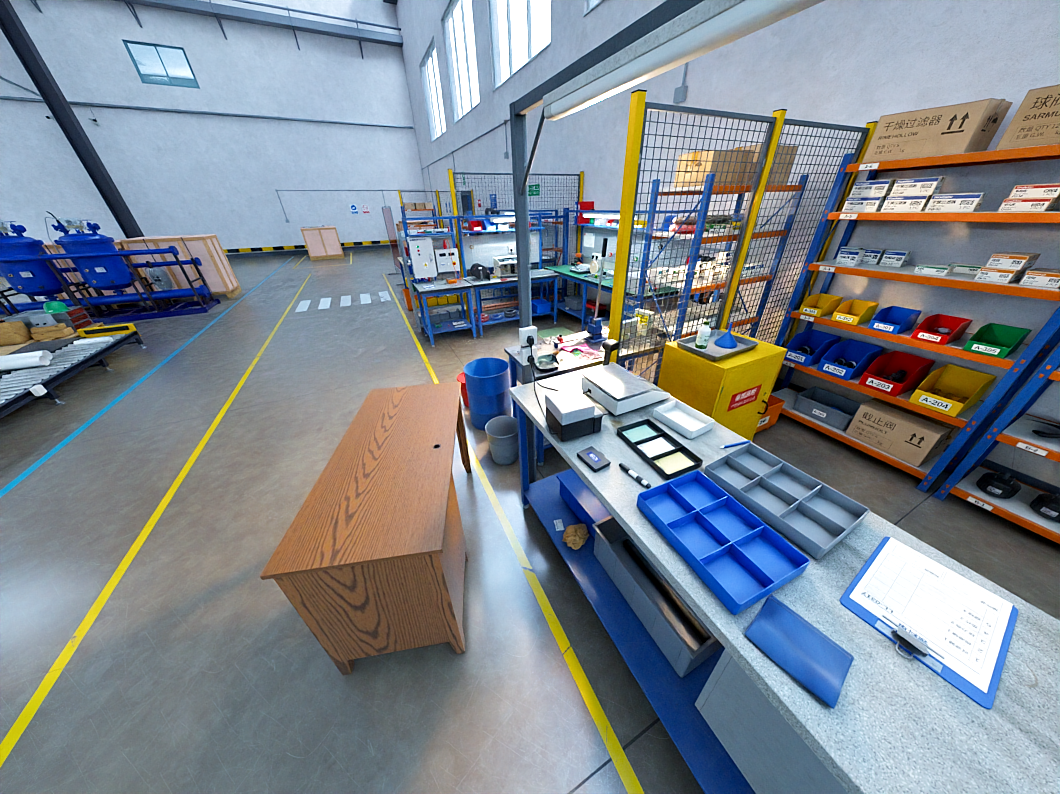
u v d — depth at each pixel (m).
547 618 1.578
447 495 1.284
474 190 9.905
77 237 5.529
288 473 2.492
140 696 1.368
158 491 2.364
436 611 1.275
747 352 2.081
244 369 4.152
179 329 5.634
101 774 1.184
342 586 1.119
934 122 1.849
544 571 1.780
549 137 5.839
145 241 6.636
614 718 1.271
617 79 0.767
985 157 1.703
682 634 1.364
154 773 1.181
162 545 1.980
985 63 1.903
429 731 1.251
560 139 5.570
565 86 0.927
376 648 1.340
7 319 4.508
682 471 1.155
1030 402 1.992
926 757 0.573
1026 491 2.041
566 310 5.552
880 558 0.879
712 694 0.942
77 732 1.280
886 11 2.175
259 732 1.263
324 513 1.223
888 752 0.578
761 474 1.154
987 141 1.874
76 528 2.105
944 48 2.012
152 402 3.479
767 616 0.761
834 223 2.602
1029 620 0.751
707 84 3.263
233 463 2.606
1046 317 1.917
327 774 1.165
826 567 0.864
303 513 1.225
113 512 2.209
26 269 5.435
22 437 2.984
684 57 0.632
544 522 1.861
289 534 1.147
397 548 1.090
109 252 5.647
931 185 1.945
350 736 1.246
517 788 1.126
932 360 2.259
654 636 1.337
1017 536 1.908
